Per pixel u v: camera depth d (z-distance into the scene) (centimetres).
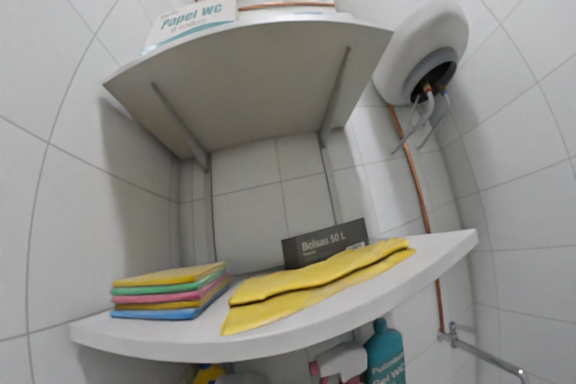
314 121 44.5
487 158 33.0
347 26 21.1
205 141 40.3
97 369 9.7
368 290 13.1
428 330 36.1
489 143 31.6
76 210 12.4
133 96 21.0
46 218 8.0
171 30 22.9
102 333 8.6
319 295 15.5
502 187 28.5
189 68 21.7
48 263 7.5
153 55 17.3
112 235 18.4
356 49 25.2
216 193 43.7
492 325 28.5
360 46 24.7
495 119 28.2
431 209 46.2
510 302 23.5
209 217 41.2
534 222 18.5
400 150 50.9
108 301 15.0
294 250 31.5
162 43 21.8
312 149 48.5
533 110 16.4
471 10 25.7
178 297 14.5
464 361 32.1
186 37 18.1
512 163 24.6
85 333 8.1
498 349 24.2
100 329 9.1
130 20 21.1
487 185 33.9
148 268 25.7
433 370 32.4
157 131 30.8
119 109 21.3
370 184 46.9
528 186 20.2
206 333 11.2
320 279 17.9
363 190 46.3
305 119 42.8
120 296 13.0
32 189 6.5
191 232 40.6
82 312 10.5
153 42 21.9
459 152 44.1
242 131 41.2
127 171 23.4
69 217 11.2
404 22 27.1
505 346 22.0
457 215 46.3
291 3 69.1
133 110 23.3
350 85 33.7
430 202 46.8
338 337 36.1
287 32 21.1
